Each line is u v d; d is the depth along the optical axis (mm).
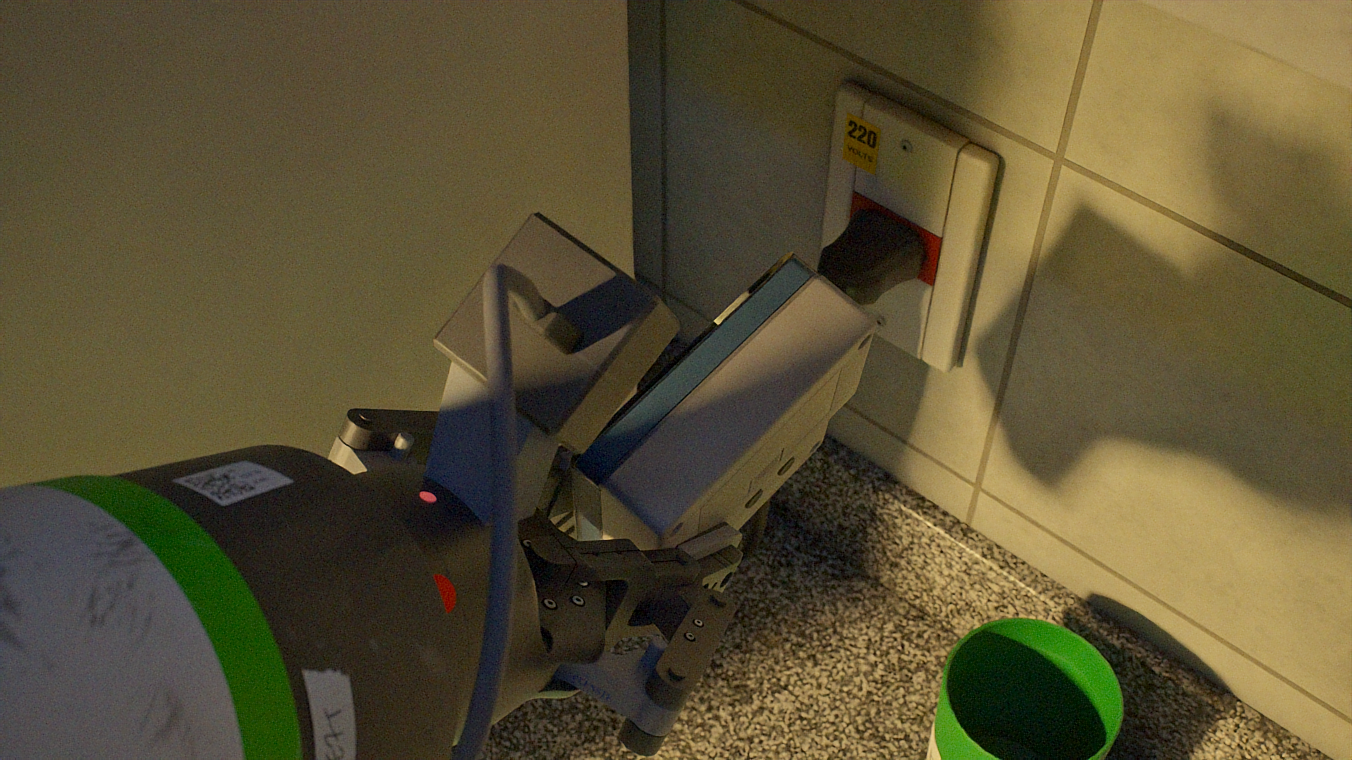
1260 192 505
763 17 622
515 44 513
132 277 435
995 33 544
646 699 395
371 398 553
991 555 715
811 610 777
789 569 794
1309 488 565
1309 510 571
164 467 322
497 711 377
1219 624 643
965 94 570
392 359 551
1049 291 599
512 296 326
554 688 396
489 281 311
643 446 451
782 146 661
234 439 506
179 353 466
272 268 478
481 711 293
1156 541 641
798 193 672
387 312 534
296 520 312
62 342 428
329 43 447
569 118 558
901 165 602
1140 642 683
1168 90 507
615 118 581
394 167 498
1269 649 631
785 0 608
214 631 275
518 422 355
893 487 743
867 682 748
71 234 411
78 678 250
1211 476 596
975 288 628
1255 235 516
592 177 590
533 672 381
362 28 455
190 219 441
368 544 320
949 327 638
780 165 669
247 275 471
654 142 724
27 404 429
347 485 332
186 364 470
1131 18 501
